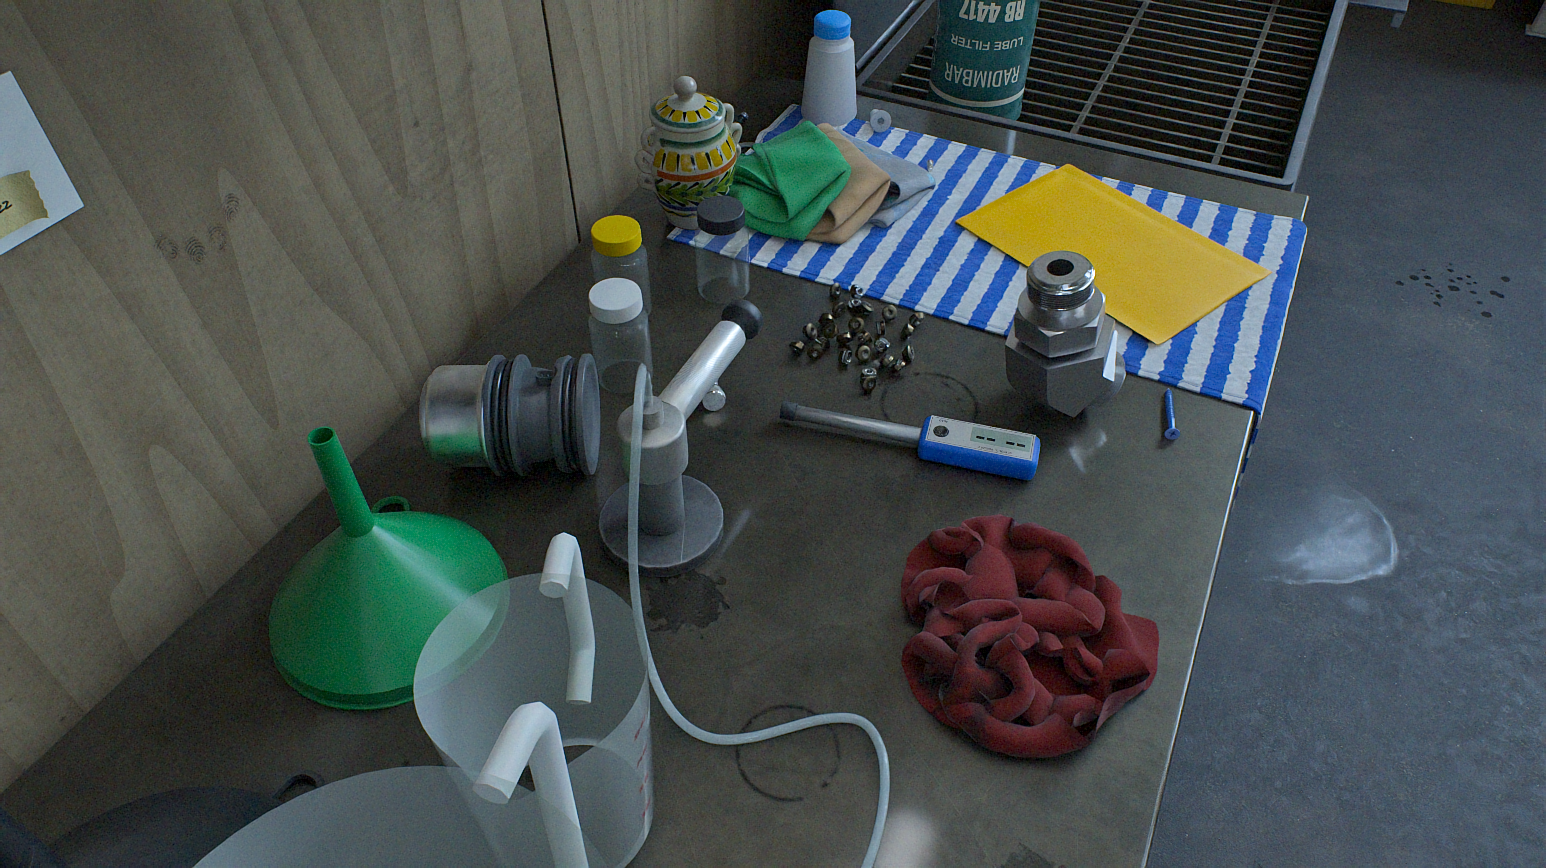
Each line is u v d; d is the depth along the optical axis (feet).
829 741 2.216
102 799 2.137
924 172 3.571
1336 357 7.520
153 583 2.495
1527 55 10.563
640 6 3.596
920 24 4.868
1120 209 3.513
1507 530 6.445
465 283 3.192
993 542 2.495
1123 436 2.832
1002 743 2.166
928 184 3.553
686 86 3.182
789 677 2.321
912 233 3.460
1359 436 6.985
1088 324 2.614
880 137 3.873
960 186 3.651
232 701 2.285
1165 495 2.688
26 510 2.158
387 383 3.013
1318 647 5.869
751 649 2.371
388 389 3.025
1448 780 5.344
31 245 2.003
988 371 3.010
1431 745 5.473
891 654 2.362
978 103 4.373
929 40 5.070
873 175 3.430
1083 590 2.393
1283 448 6.909
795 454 2.785
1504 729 5.540
